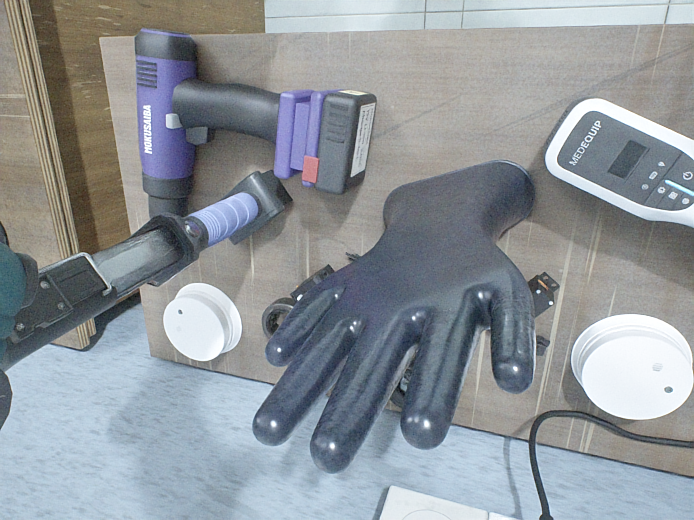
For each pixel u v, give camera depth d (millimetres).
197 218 417
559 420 524
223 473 518
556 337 493
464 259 275
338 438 167
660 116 399
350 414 177
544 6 1078
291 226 550
